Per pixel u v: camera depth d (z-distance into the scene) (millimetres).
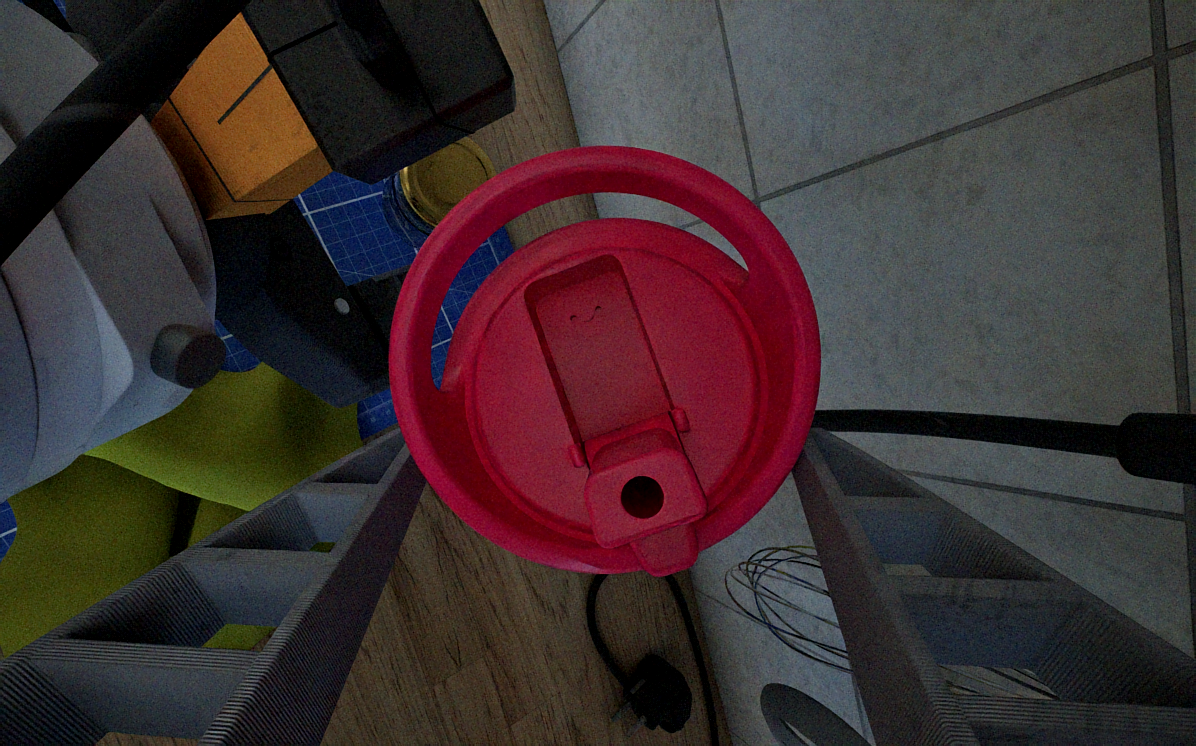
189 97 113
